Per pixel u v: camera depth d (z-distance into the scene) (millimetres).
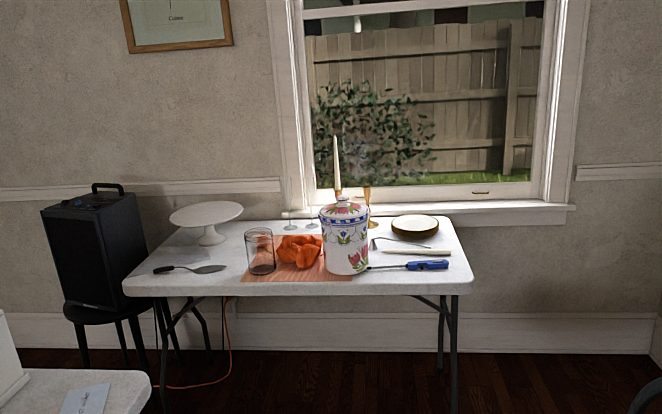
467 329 2208
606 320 2111
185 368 2286
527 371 2091
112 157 2134
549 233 2019
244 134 2027
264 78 1936
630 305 2088
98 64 1997
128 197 1891
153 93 2012
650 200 1923
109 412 997
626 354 2152
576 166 1902
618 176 1894
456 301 1615
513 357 2189
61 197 2221
